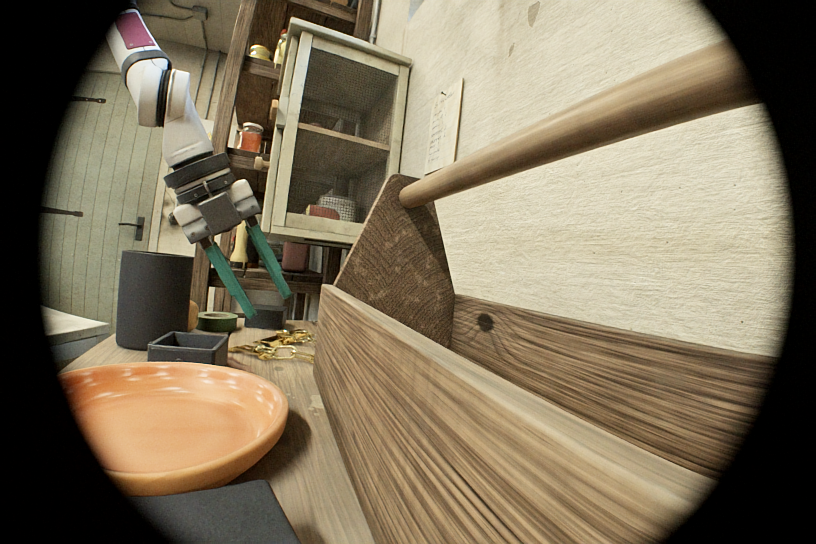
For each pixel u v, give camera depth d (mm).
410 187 340
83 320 484
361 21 1104
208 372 245
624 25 286
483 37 507
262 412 216
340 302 242
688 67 101
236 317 489
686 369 162
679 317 231
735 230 201
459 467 81
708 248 217
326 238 683
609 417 201
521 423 64
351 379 190
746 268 192
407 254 372
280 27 1228
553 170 359
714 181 215
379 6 1110
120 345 323
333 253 1071
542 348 263
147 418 183
